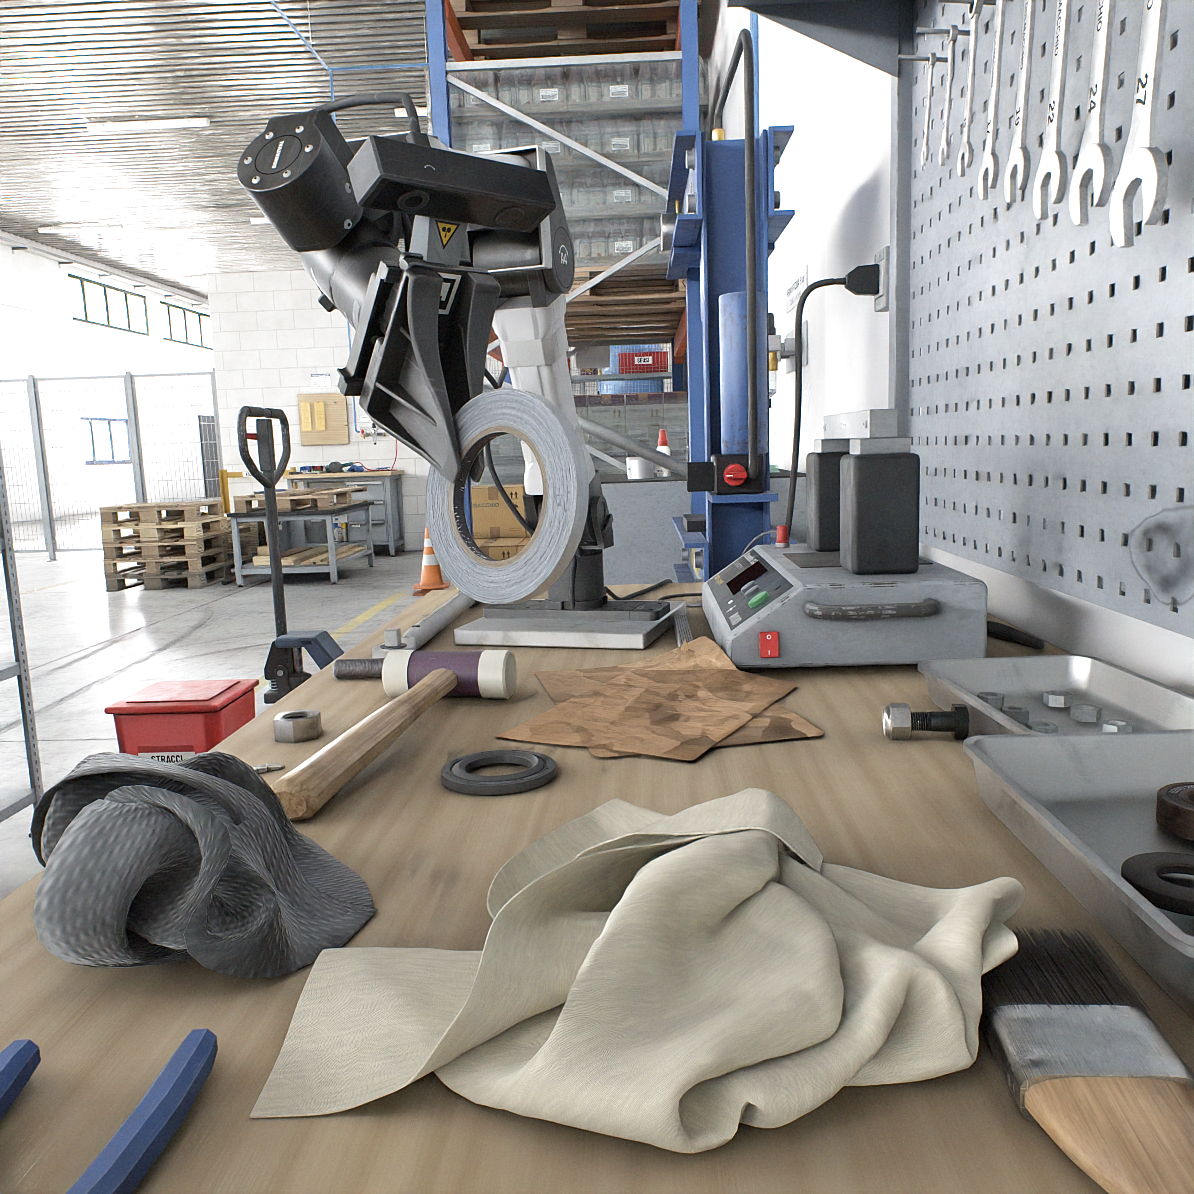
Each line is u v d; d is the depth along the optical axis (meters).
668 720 0.735
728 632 0.881
